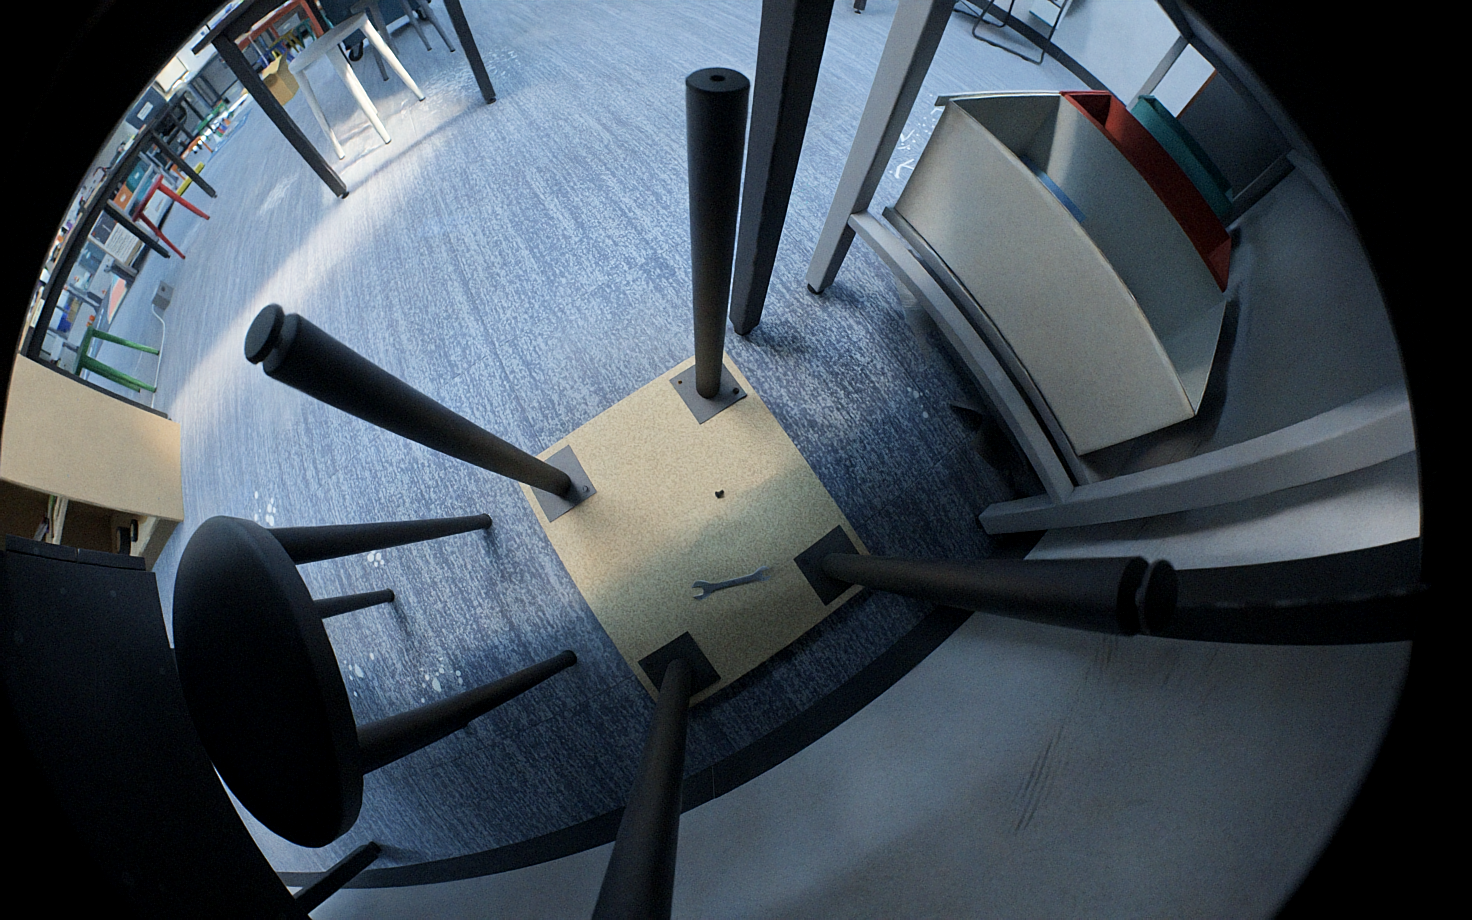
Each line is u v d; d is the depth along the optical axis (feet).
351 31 1.713
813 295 2.381
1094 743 0.549
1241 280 1.187
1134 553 0.986
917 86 0.988
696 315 1.391
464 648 1.882
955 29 3.889
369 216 2.680
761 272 1.716
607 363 2.272
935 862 0.569
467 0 4.401
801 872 0.779
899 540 2.031
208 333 2.491
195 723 0.422
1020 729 0.807
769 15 0.660
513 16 3.798
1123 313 0.844
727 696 1.846
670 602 1.911
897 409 2.206
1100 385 1.054
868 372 2.260
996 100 1.045
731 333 2.314
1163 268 1.147
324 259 2.586
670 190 2.600
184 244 3.122
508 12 3.884
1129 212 1.184
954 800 0.737
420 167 2.808
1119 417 1.018
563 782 1.702
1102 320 0.936
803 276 2.415
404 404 0.783
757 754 1.636
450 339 2.329
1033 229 1.018
